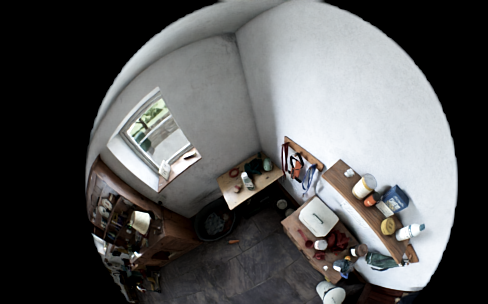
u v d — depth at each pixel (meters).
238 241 1.555
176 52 0.230
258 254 1.443
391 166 0.291
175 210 1.322
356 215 0.640
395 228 0.295
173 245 1.091
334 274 0.597
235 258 1.424
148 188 0.819
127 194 0.509
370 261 0.536
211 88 0.691
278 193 1.873
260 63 0.516
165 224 0.961
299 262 1.316
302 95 0.499
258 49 0.411
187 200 1.386
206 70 0.531
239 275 1.269
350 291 0.869
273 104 0.764
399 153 0.233
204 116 0.851
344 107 0.355
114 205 0.368
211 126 0.973
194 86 0.581
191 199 1.429
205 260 1.397
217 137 1.108
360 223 0.628
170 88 0.449
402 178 0.254
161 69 0.262
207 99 0.748
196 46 0.292
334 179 0.491
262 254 1.439
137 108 0.386
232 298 1.039
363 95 0.245
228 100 0.879
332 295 0.680
